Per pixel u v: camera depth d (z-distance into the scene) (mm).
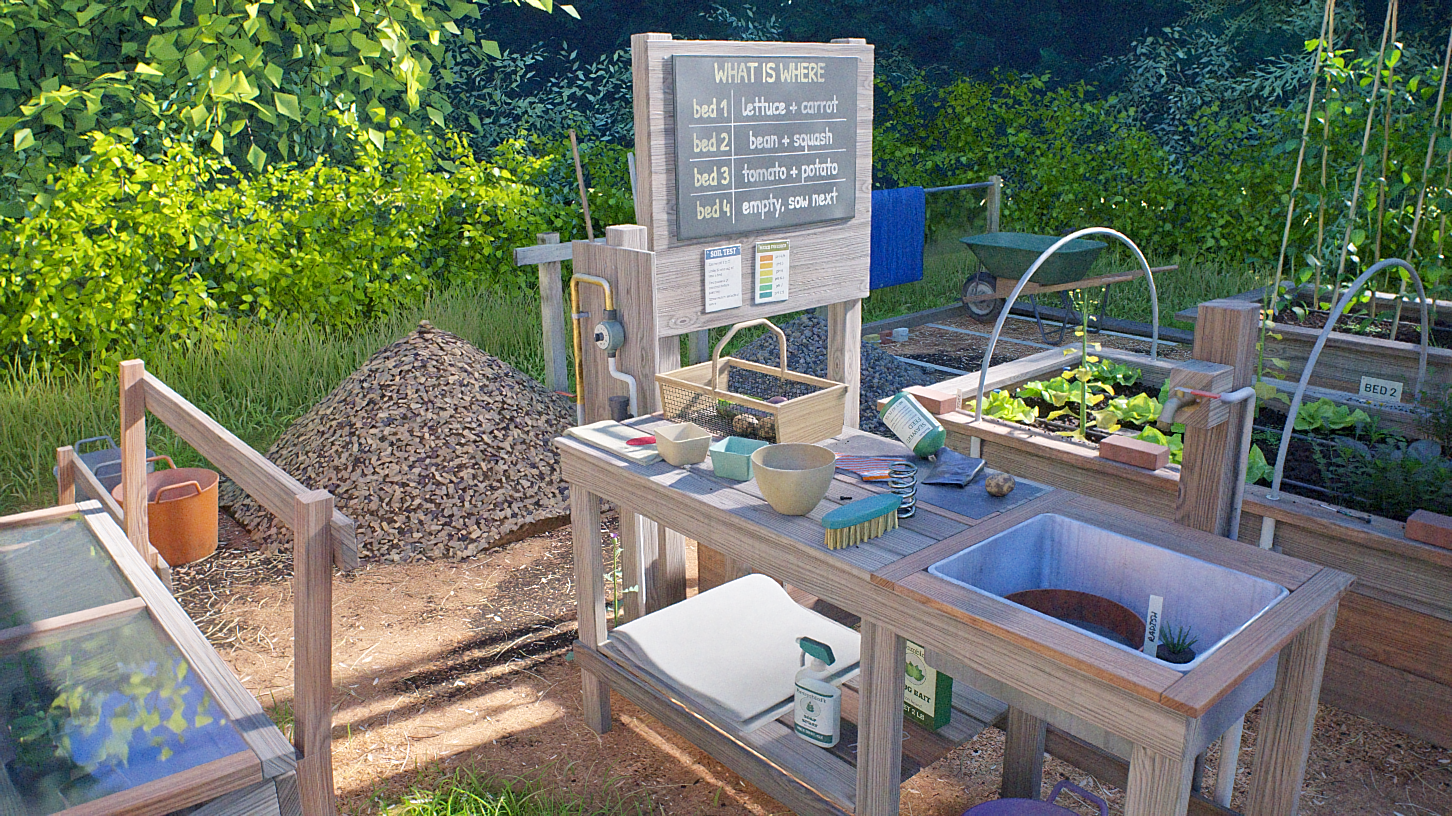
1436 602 2756
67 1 7288
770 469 2206
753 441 2543
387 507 4264
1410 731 2867
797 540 2146
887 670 2057
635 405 3106
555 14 12071
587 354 3314
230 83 7160
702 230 3382
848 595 2070
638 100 3224
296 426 4851
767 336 6231
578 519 2843
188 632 1695
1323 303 5427
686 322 3426
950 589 1922
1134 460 3294
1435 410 3509
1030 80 10758
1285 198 9250
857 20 12884
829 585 2106
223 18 7189
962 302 8163
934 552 2077
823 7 13423
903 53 13129
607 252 3123
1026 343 7400
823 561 2106
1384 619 2868
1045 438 3576
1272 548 3056
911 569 2006
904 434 2579
